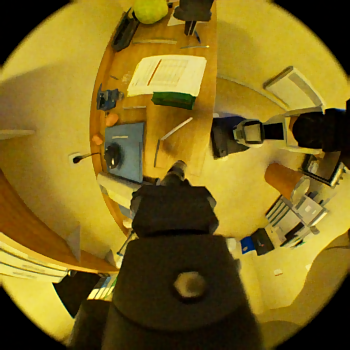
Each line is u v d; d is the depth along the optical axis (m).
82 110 0.186
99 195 0.479
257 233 1.221
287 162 0.556
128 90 0.208
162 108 0.234
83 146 0.286
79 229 0.243
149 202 0.083
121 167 0.337
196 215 0.068
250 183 0.998
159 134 0.281
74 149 0.234
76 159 0.246
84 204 0.340
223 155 0.814
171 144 0.286
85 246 0.268
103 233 0.493
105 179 0.347
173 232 0.051
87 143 0.307
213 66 0.102
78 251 0.138
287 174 0.391
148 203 0.081
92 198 0.411
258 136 0.266
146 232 0.055
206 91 0.168
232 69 0.274
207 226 0.058
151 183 0.363
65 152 0.185
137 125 0.240
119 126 0.256
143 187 0.104
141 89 0.202
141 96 0.222
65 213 0.191
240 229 1.464
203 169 1.158
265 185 0.897
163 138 0.275
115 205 0.613
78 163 0.274
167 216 0.067
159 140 0.285
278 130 0.140
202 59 0.092
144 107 0.240
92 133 0.301
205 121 0.222
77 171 0.281
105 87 0.206
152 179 0.370
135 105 0.245
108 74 0.159
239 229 1.472
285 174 0.422
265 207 1.029
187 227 0.050
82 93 0.129
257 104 0.480
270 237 0.859
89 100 0.190
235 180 1.071
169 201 0.086
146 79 0.176
